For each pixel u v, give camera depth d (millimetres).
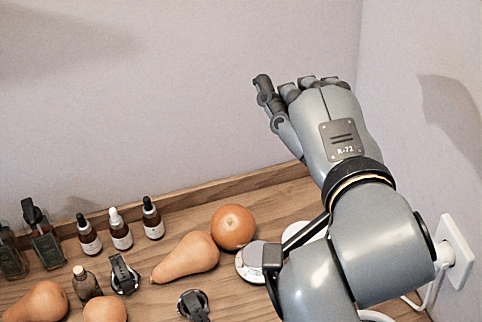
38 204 1029
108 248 1082
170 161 1047
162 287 1025
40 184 997
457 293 844
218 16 863
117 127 958
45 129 918
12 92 852
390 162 977
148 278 1038
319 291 466
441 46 722
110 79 888
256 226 1095
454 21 676
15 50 805
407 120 874
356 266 463
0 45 792
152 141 1001
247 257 1006
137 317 990
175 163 1054
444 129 771
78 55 842
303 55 960
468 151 724
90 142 964
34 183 992
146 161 1030
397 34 831
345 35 954
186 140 1022
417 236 458
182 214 1122
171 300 1008
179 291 1018
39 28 792
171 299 1009
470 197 746
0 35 781
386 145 976
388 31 857
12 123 891
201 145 1040
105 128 952
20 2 756
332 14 916
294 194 1136
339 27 938
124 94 915
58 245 1016
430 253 503
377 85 949
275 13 886
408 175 920
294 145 583
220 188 1115
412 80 825
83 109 913
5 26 774
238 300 1001
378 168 525
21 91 856
